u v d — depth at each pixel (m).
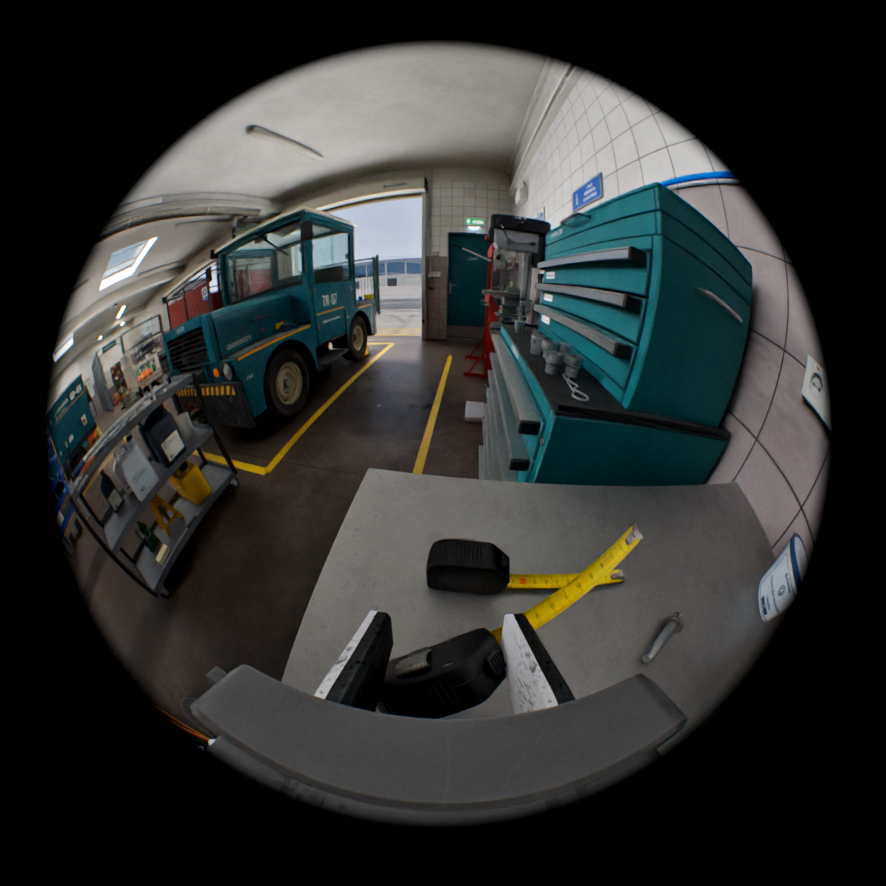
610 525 0.209
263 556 0.954
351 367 3.158
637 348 0.266
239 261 3.559
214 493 1.044
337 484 1.425
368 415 2.104
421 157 2.113
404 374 2.901
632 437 0.291
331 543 1.086
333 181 2.553
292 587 0.855
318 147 1.311
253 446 1.699
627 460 0.315
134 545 0.620
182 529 0.812
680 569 0.143
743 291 0.111
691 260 0.144
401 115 0.960
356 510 0.233
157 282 2.532
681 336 0.215
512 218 1.147
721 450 0.264
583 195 0.709
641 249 0.198
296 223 1.511
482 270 3.791
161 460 0.711
